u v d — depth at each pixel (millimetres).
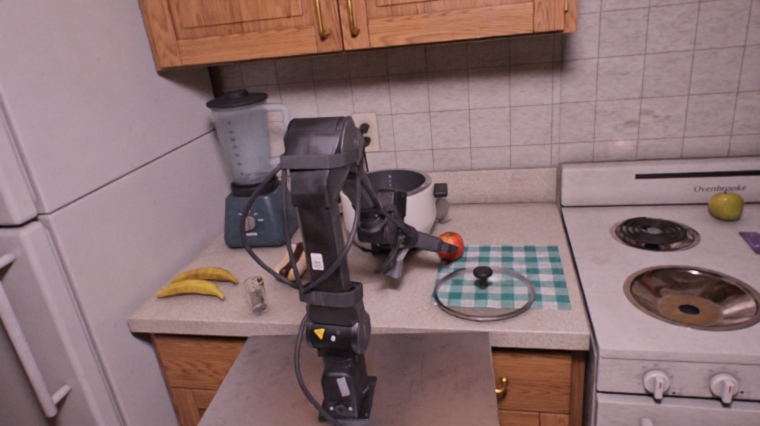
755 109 1284
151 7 1170
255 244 1385
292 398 835
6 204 899
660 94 1315
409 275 1172
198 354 1174
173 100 1346
